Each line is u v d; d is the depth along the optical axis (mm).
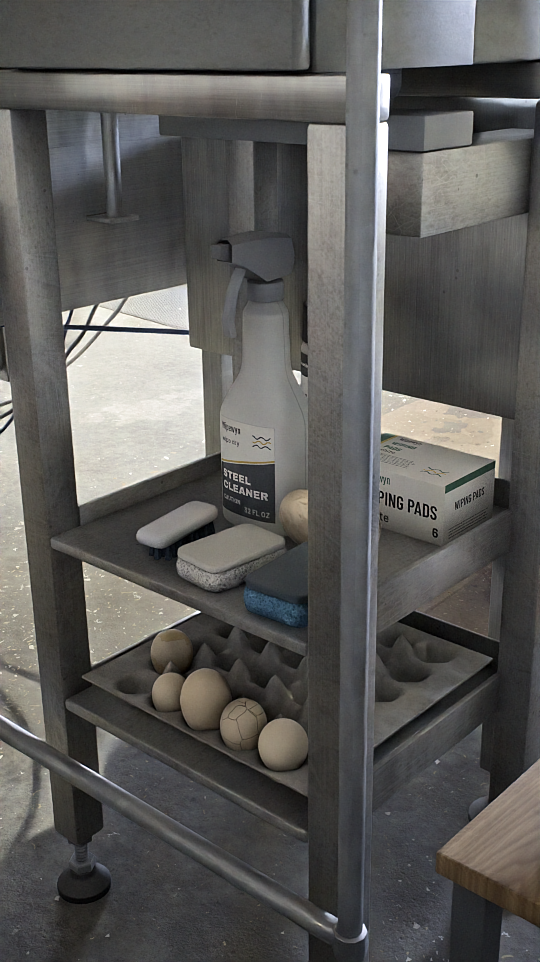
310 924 918
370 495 760
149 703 1098
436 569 1000
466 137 890
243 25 743
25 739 1157
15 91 932
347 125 675
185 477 1211
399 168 871
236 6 742
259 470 1055
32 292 1005
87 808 1216
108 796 1072
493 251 1097
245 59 750
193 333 1411
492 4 873
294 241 1260
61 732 1172
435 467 1075
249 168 1182
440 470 1067
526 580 1095
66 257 1515
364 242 694
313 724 906
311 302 784
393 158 872
